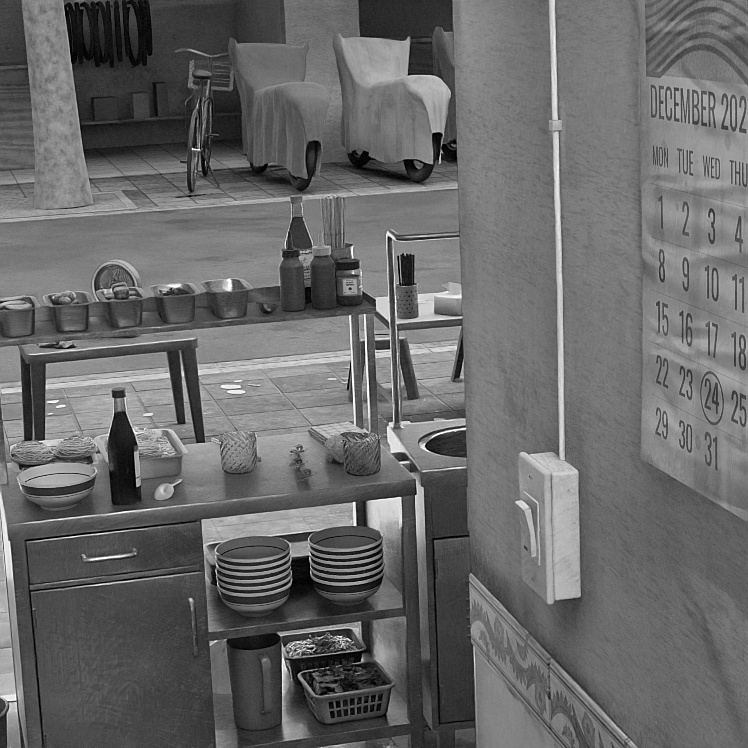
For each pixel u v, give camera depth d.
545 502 1.595
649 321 1.408
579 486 1.602
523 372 1.722
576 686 1.655
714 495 1.318
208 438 7.543
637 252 1.424
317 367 8.703
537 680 1.759
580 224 1.539
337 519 6.426
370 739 4.334
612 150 1.454
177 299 4.328
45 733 4.137
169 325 4.321
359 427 4.665
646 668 1.489
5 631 5.503
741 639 1.305
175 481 4.256
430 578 4.355
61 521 4.042
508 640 1.838
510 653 1.835
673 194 1.341
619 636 1.542
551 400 1.653
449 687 4.416
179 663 4.180
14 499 4.194
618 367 1.486
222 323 4.347
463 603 4.377
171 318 4.339
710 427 1.313
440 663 4.399
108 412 8.029
